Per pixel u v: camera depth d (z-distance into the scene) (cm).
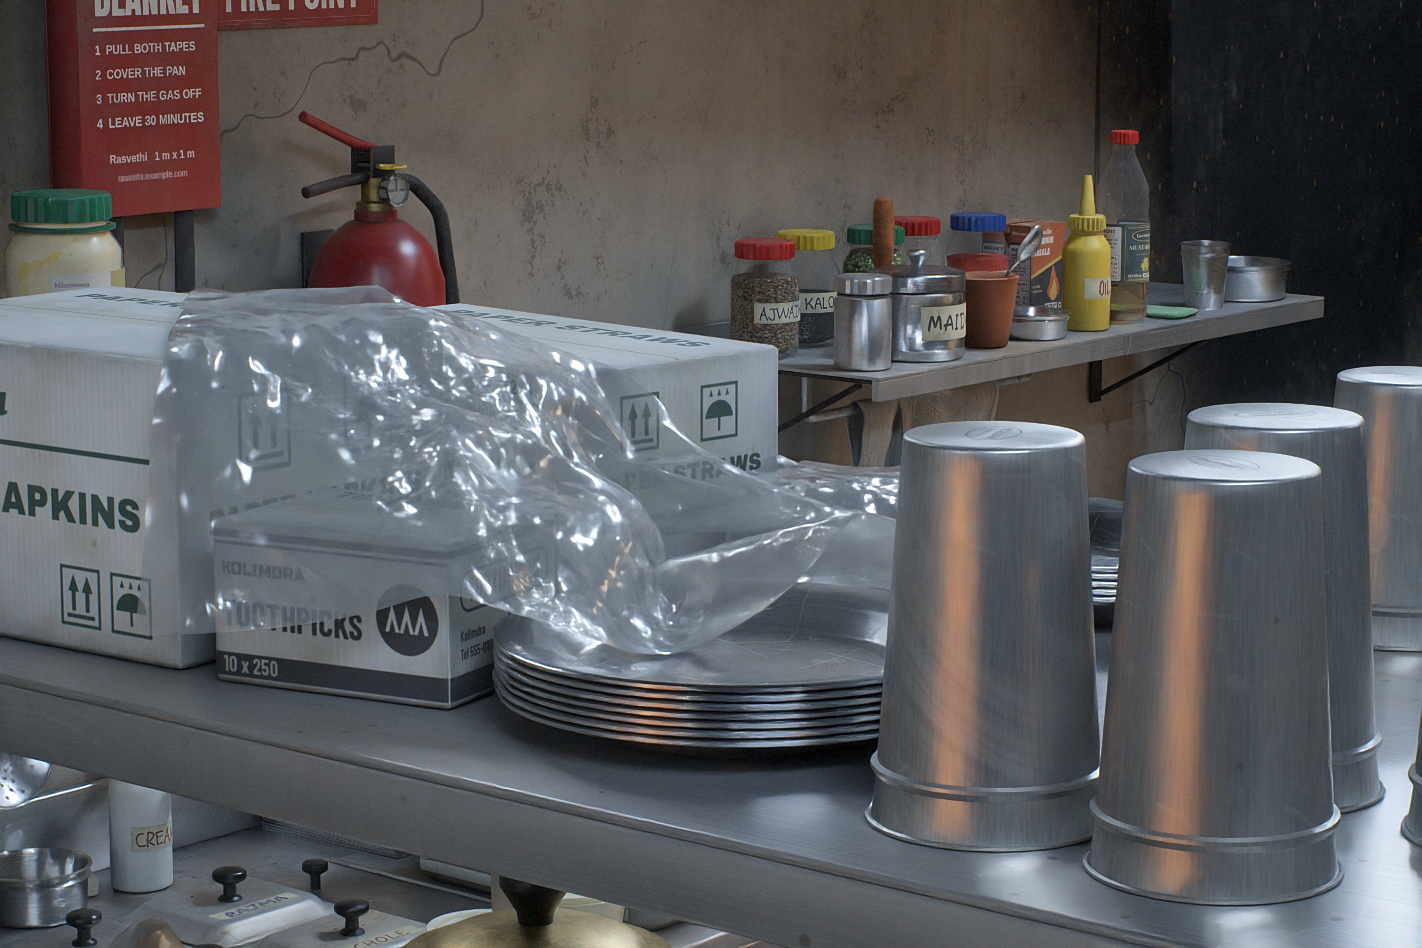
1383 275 532.1
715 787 108.4
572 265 384.5
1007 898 96.6
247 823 352.5
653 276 395.6
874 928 99.4
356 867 336.9
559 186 381.3
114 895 329.4
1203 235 489.2
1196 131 484.6
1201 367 492.8
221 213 342.5
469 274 371.5
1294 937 93.1
